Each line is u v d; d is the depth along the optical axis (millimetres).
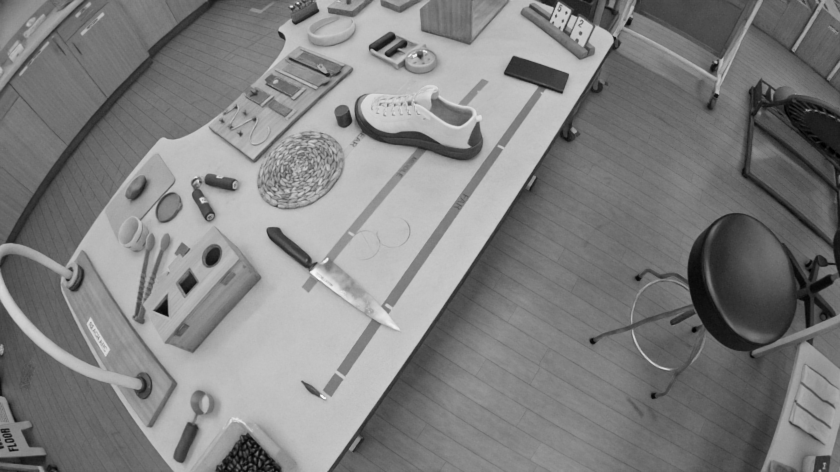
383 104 761
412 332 646
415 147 797
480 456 1214
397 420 1272
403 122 735
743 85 1953
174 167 814
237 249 688
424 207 739
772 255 757
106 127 1980
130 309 667
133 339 622
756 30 2298
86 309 648
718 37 1635
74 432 1179
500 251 1514
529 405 1279
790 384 954
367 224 728
